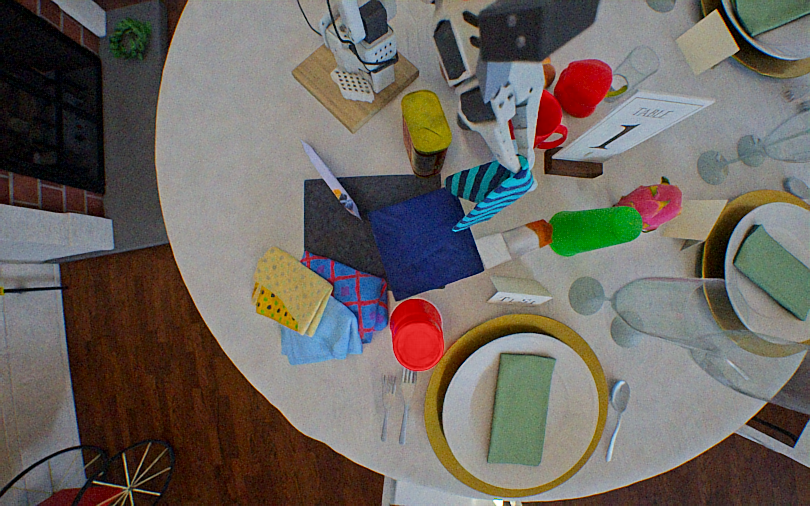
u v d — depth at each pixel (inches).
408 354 10.08
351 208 11.91
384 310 13.48
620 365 14.01
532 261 14.30
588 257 14.30
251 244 14.38
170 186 14.28
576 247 12.59
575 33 3.66
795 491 42.01
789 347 13.38
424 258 14.00
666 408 13.88
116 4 46.89
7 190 30.77
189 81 14.71
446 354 13.38
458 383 12.98
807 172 14.50
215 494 42.50
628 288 14.21
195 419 43.13
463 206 14.45
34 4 35.06
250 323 14.06
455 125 14.66
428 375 14.04
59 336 42.98
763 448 42.44
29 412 37.40
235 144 14.66
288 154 14.62
